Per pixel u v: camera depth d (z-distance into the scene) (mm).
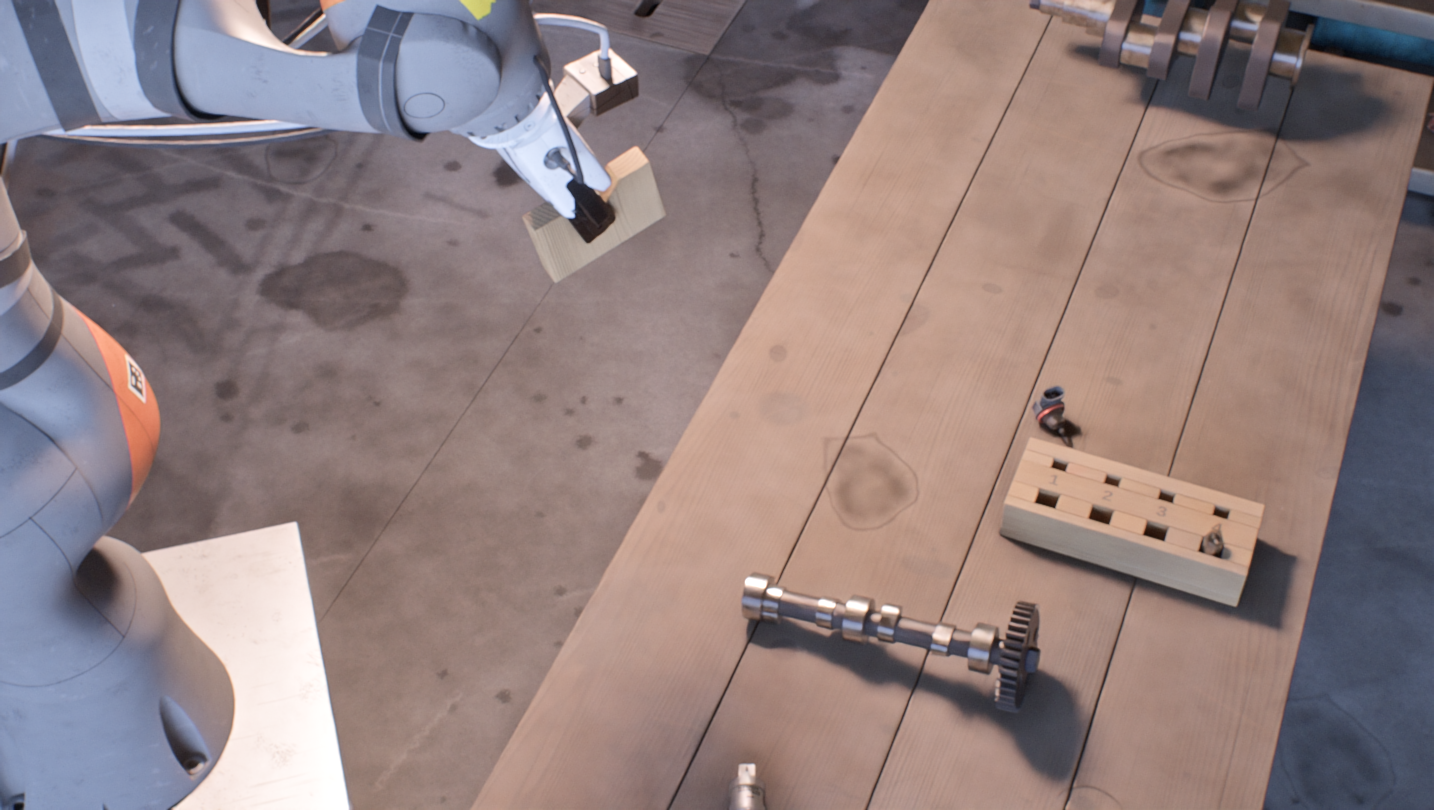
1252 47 2163
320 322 3156
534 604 2759
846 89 3631
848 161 2210
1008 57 2357
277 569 2024
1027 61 2352
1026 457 1831
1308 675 2705
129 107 1319
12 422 1561
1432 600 2804
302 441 2971
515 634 2721
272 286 3214
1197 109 2291
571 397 3049
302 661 1942
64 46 1278
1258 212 2161
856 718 1672
